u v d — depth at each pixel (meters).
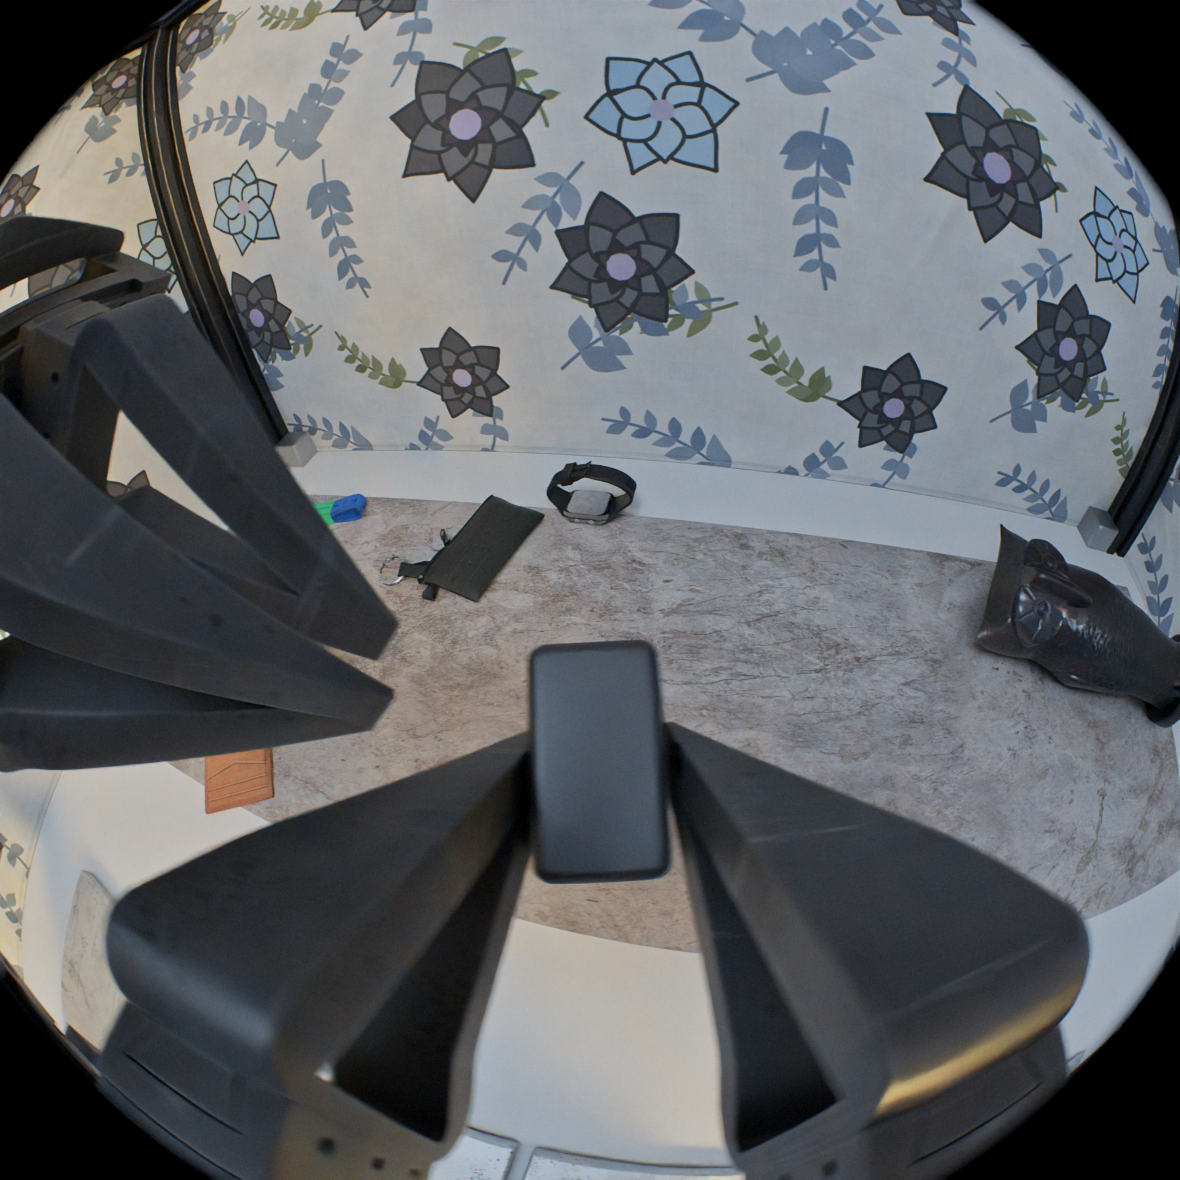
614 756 0.070
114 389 0.051
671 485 0.485
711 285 0.361
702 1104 0.160
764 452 0.473
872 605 0.364
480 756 0.071
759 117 0.243
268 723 0.060
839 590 0.378
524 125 0.283
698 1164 0.129
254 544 0.071
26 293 0.191
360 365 0.495
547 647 0.077
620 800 0.067
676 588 0.396
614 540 0.438
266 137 0.288
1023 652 0.282
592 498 0.461
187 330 0.062
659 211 0.323
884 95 0.191
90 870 0.241
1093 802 0.213
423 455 0.567
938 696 0.303
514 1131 0.155
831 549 0.408
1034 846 0.212
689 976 0.216
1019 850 0.215
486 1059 0.189
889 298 0.320
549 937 0.239
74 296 0.051
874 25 0.139
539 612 0.393
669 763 0.085
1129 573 0.341
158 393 0.054
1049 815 0.222
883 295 0.320
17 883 0.190
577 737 0.071
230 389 0.068
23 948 0.140
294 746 0.328
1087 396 0.293
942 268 0.282
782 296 0.351
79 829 0.266
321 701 0.063
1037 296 0.257
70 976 0.148
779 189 0.284
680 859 0.261
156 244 0.334
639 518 0.454
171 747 0.051
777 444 0.462
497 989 0.219
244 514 0.067
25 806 0.242
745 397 0.433
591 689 0.074
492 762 0.069
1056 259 0.221
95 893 0.217
